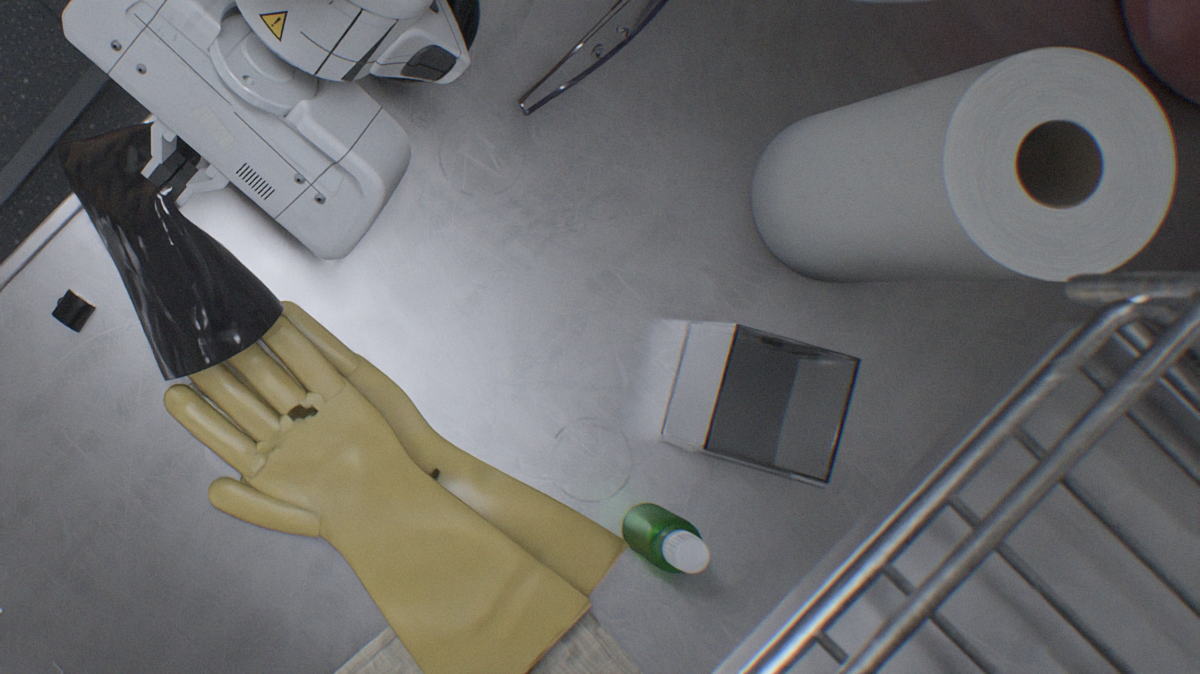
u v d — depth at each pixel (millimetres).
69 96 1615
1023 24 848
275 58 673
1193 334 349
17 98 1751
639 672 832
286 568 835
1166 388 405
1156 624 418
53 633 834
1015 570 381
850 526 836
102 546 836
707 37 848
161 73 684
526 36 848
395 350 840
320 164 675
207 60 670
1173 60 817
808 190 758
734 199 844
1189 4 780
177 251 740
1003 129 614
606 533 832
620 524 836
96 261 843
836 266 776
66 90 1751
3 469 838
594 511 837
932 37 848
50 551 836
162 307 766
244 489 821
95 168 787
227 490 822
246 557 835
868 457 838
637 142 845
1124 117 615
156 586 835
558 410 839
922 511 380
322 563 835
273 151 680
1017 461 420
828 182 733
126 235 763
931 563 419
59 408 839
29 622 834
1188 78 817
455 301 842
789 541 836
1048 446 420
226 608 834
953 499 380
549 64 847
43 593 835
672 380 840
